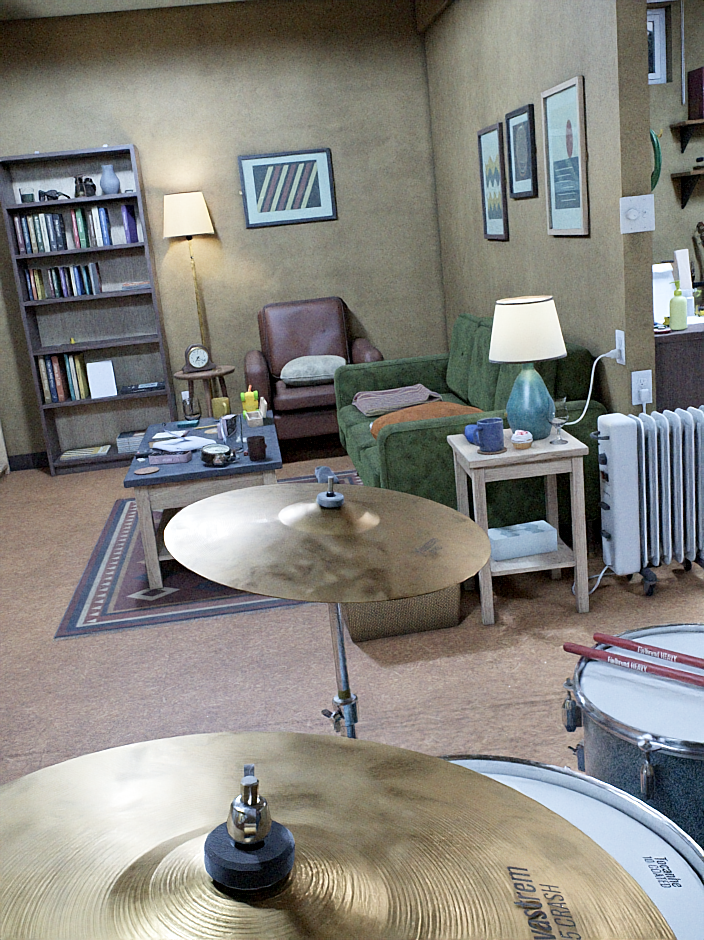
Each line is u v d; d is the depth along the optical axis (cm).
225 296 602.4
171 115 573.9
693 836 127.9
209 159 582.2
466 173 518.7
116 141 573.8
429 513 143.1
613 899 44.7
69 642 335.0
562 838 49.4
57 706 288.7
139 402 610.0
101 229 567.7
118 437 596.0
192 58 567.9
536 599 330.2
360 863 43.5
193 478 364.5
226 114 577.3
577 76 335.4
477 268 521.0
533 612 320.0
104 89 566.4
